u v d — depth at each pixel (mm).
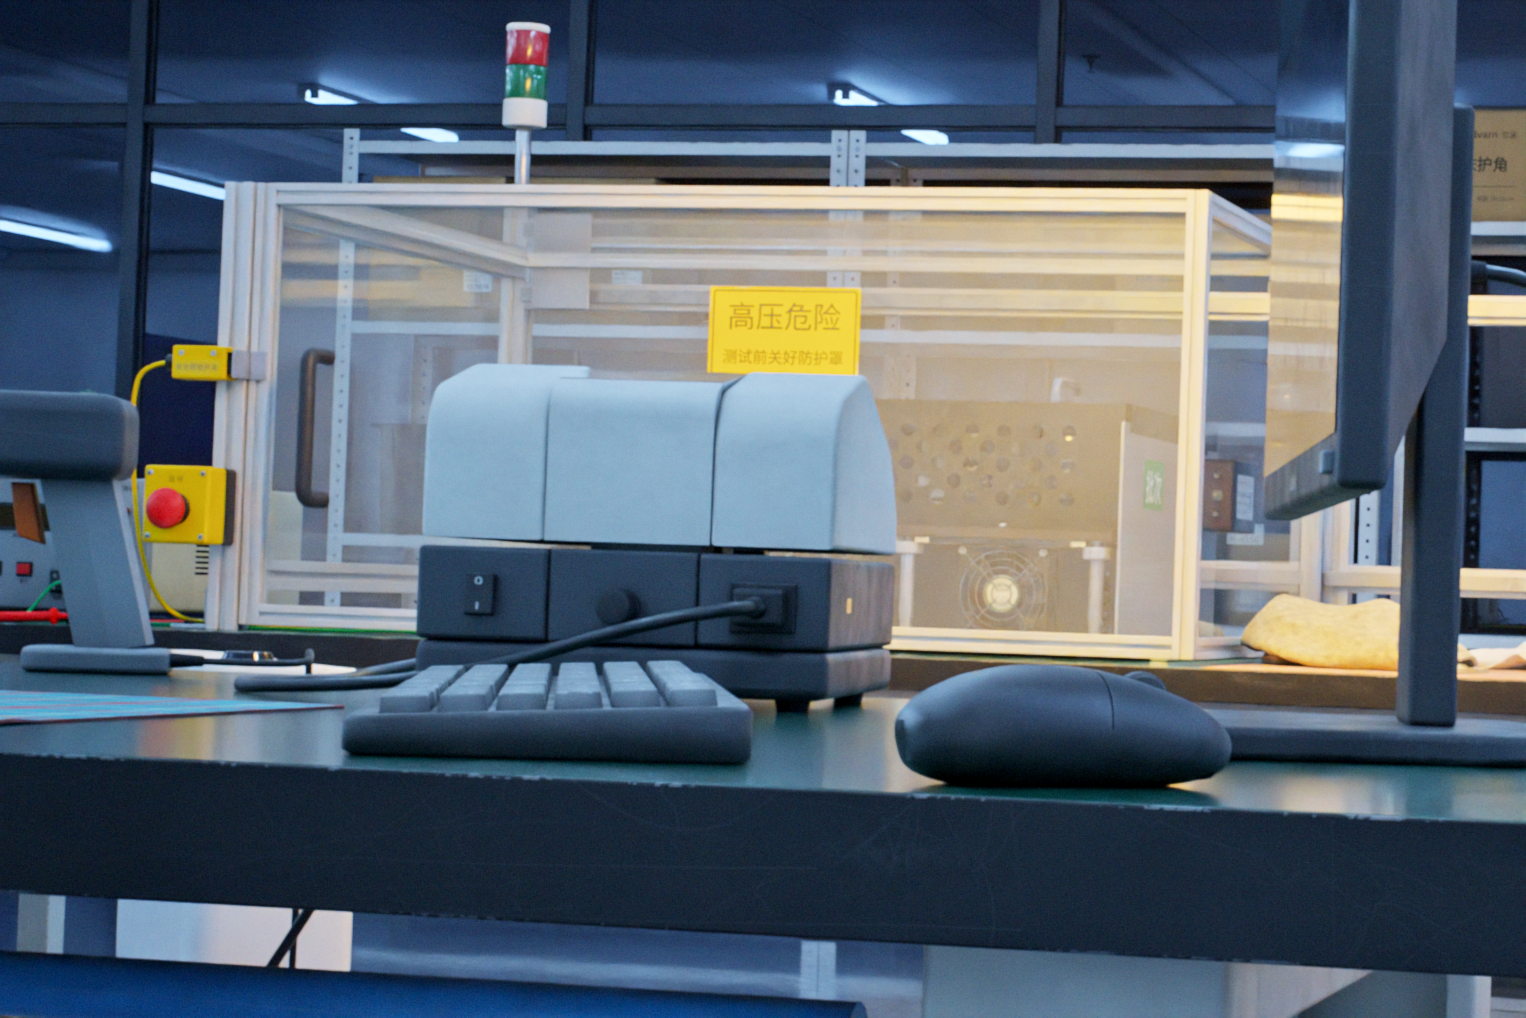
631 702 1212
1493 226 8527
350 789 1116
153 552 3833
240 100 12084
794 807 1084
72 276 11600
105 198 12180
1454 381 1451
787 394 1747
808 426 1728
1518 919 1034
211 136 11581
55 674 1939
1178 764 1139
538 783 1102
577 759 1197
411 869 1111
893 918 1076
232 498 3521
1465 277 1453
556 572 1724
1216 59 10812
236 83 12090
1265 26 11312
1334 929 1046
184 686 1815
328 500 3520
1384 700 3195
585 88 9623
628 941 8631
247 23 12035
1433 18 1296
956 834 1072
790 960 8318
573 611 1722
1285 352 1567
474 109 9688
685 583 1720
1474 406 11114
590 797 1099
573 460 1730
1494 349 8608
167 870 1129
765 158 9245
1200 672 3233
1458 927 1038
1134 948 1059
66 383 12183
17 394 1975
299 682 1727
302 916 2090
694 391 1737
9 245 12252
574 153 9053
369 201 3519
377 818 1114
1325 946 1046
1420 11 1275
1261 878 1051
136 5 9922
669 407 1730
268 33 12072
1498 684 3173
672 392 1736
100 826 1134
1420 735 1381
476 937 8604
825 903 1080
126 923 3213
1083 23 11444
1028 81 10985
